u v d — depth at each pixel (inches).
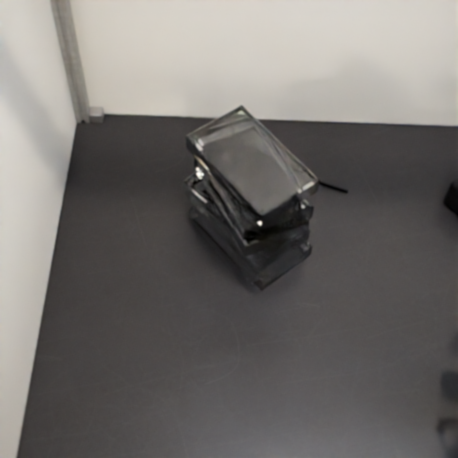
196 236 40.22
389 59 40.58
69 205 41.12
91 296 38.10
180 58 40.90
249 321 37.54
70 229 40.27
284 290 38.54
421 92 42.61
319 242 40.19
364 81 42.00
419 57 40.40
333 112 44.17
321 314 37.84
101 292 38.24
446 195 41.14
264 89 42.73
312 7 37.78
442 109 43.72
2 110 29.76
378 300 38.35
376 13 38.00
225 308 37.90
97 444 34.00
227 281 38.76
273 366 36.26
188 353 36.52
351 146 43.86
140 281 38.64
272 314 37.78
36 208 35.65
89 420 34.60
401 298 38.45
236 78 42.06
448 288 38.83
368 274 39.18
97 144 43.51
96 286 38.42
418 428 34.75
